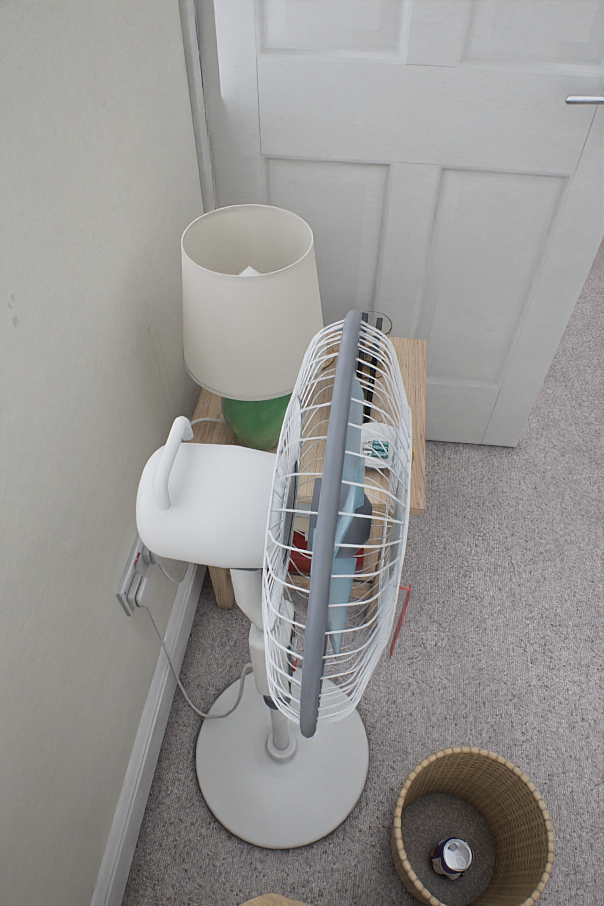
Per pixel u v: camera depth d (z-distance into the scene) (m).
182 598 1.394
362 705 1.370
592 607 1.520
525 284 1.416
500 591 1.548
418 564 1.596
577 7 0.982
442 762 1.094
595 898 1.136
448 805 1.235
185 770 1.282
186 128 1.093
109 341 0.870
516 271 1.384
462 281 1.420
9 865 0.723
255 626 0.774
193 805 1.240
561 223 1.279
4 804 0.700
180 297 1.176
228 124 1.189
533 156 1.178
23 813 0.749
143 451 1.064
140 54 0.853
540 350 1.547
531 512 1.699
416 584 1.560
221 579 1.392
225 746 1.284
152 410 1.087
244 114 1.172
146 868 1.168
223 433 1.145
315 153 1.218
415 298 1.465
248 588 0.680
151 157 0.944
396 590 0.468
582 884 1.152
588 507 1.711
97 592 0.924
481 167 1.207
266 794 1.223
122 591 1.006
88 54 0.706
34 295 0.658
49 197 0.663
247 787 1.232
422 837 1.199
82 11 0.679
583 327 2.206
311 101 1.142
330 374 1.246
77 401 0.790
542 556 1.612
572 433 1.884
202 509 0.528
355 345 0.450
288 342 0.871
